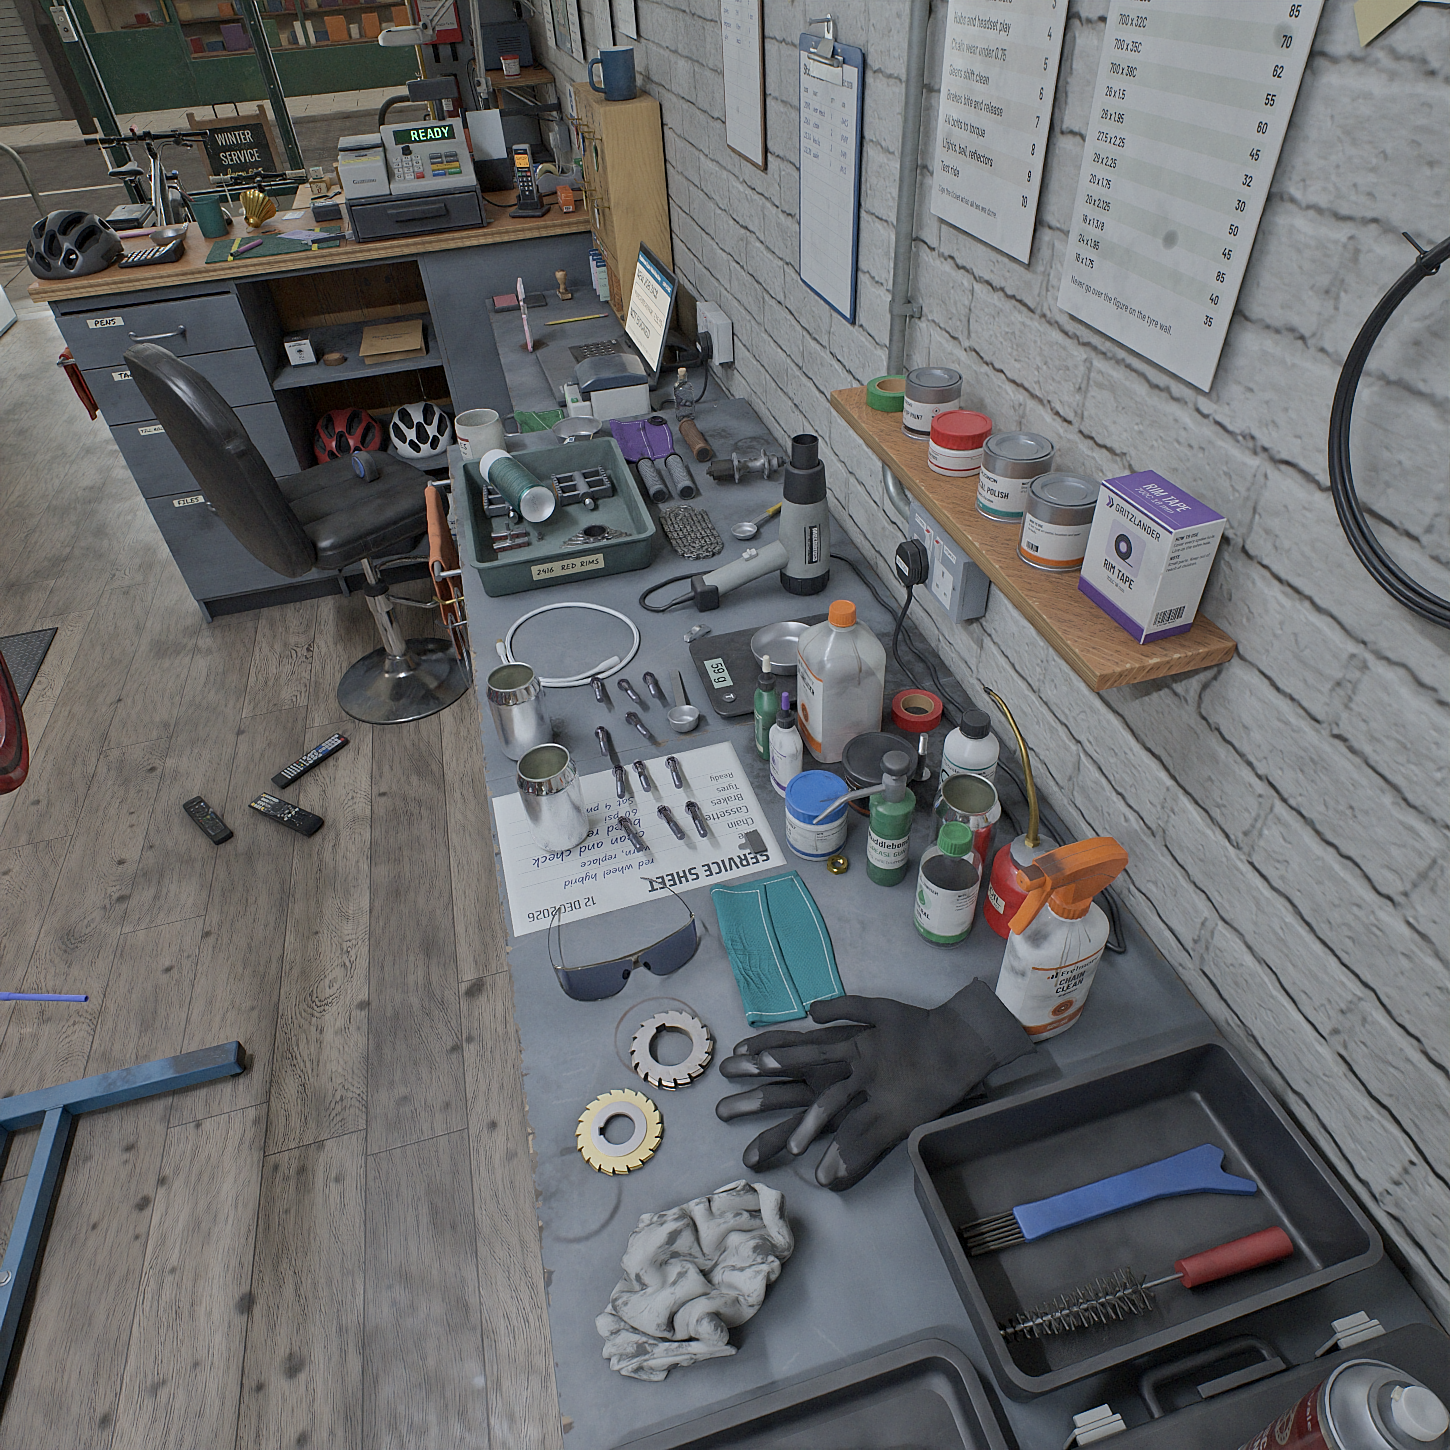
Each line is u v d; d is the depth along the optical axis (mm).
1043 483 811
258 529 2193
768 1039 847
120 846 2425
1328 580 638
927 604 1302
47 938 2214
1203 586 716
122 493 3967
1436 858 602
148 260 2544
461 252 2687
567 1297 722
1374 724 626
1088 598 785
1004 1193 757
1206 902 840
